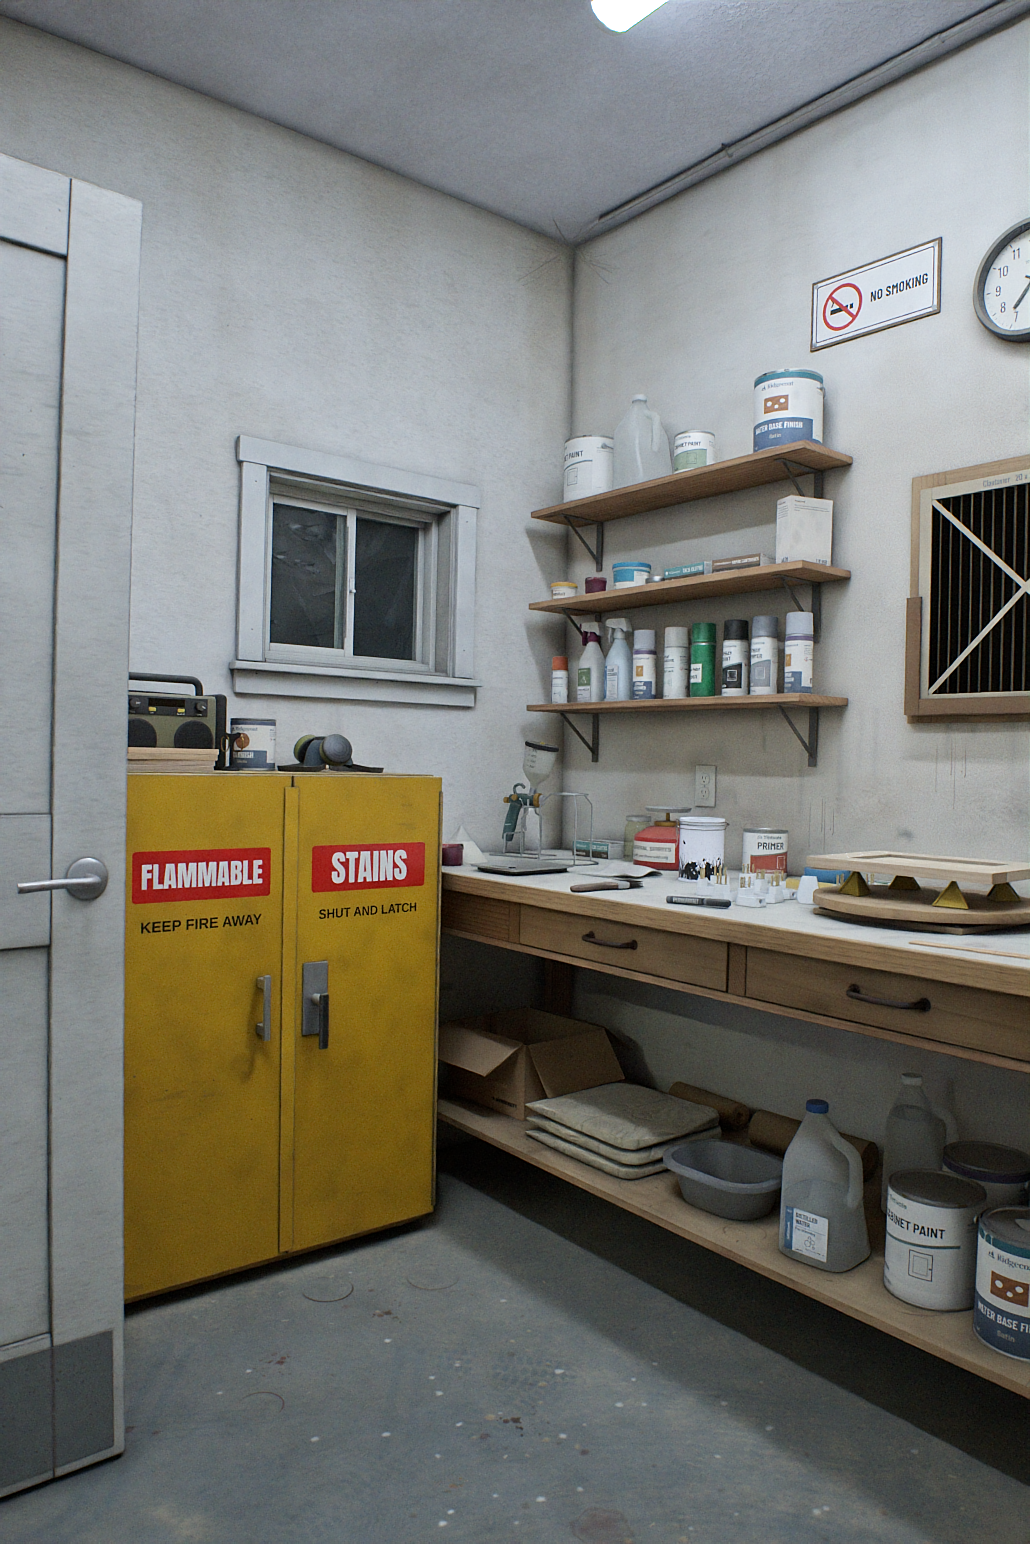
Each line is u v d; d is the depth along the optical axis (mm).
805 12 2233
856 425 2539
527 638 3272
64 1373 1603
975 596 2273
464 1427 1784
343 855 2372
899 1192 1832
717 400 2884
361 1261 2387
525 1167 2978
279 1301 2195
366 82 2521
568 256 3338
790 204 2690
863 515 2524
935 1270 1783
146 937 2096
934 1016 1629
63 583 1580
